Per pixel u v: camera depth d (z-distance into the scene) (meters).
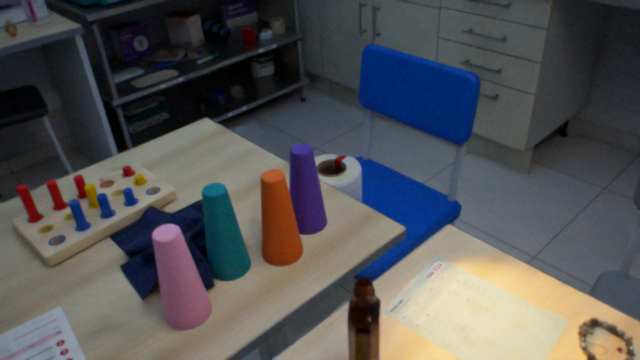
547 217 2.164
